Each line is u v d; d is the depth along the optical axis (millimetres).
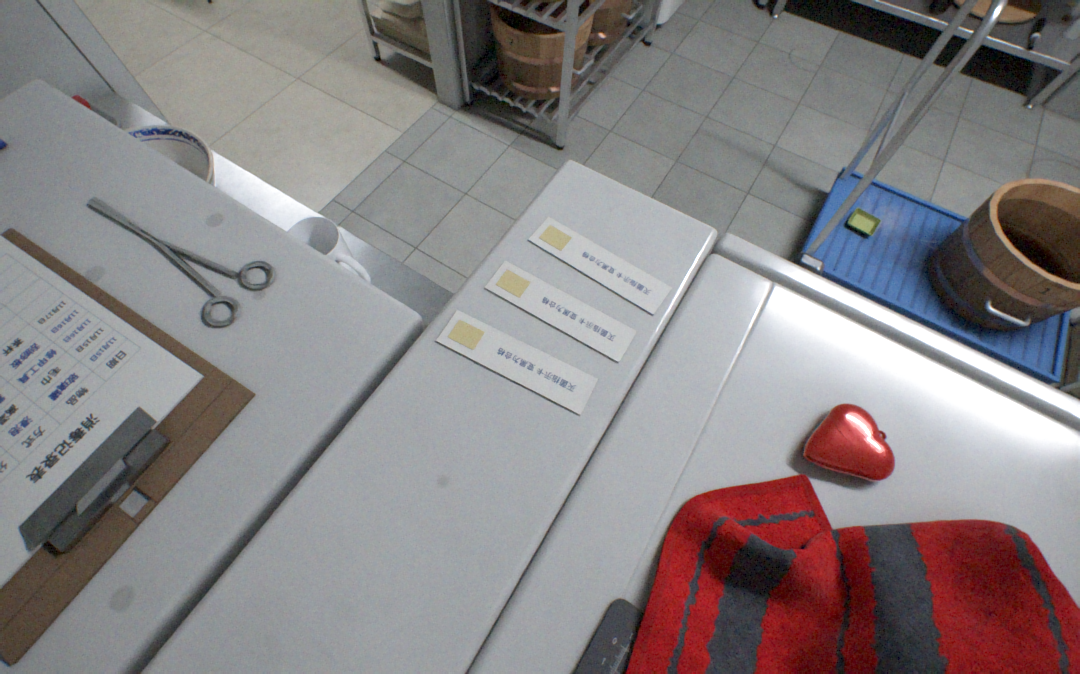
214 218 367
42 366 307
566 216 346
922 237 1600
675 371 294
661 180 1864
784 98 2081
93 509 266
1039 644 184
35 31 840
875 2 2077
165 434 291
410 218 1769
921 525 243
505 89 1910
